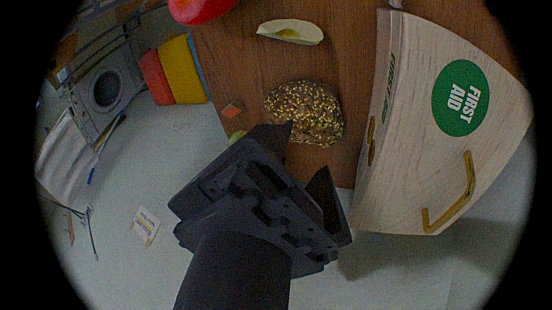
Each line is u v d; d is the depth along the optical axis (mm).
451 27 88
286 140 114
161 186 484
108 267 247
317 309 229
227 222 81
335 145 297
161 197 454
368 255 289
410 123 96
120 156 660
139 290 229
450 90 66
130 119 968
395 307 186
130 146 698
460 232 218
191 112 769
